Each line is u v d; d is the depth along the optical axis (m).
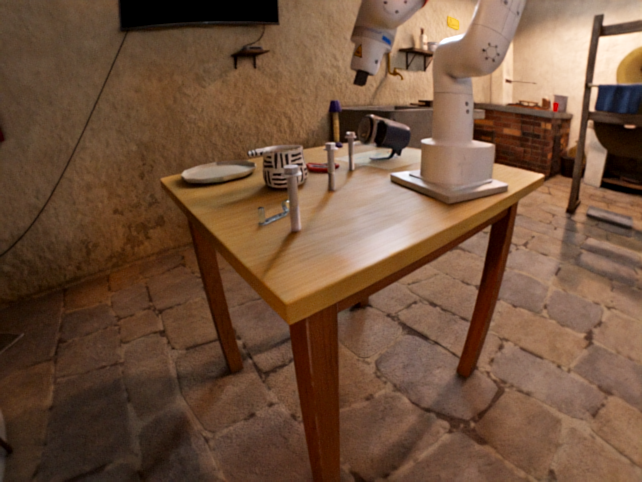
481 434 0.763
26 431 0.749
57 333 1.202
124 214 1.743
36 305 1.400
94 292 1.551
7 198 1.269
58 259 1.533
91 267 1.683
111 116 1.524
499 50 0.400
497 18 0.377
